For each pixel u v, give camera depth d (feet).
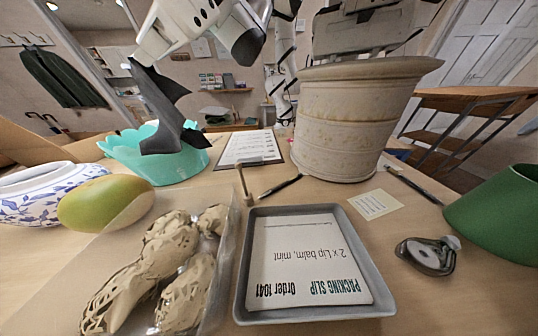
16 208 0.569
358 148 0.767
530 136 3.737
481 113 3.108
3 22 4.357
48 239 0.655
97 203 0.541
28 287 0.497
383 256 0.539
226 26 0.866
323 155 0.872
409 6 0.706
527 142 3.787
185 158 0.949
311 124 0.837
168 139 0.792
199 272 0.411
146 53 0.531
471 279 0.468
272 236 0.608
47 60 4.892
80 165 0.784
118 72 11.449
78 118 6.431
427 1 1.375
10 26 4.425
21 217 0.587
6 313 0.440
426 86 6.658
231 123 6.358
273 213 0.713
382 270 0.500
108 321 0.369
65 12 7.838
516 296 0.429
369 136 0.719
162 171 0.884
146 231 0.548
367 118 0.660
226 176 1.045
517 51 6.461
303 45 5.497
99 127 6.799
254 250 0.560
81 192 0.539
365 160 0.828
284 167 1.123
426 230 0.622
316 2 4.759
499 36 5.503
